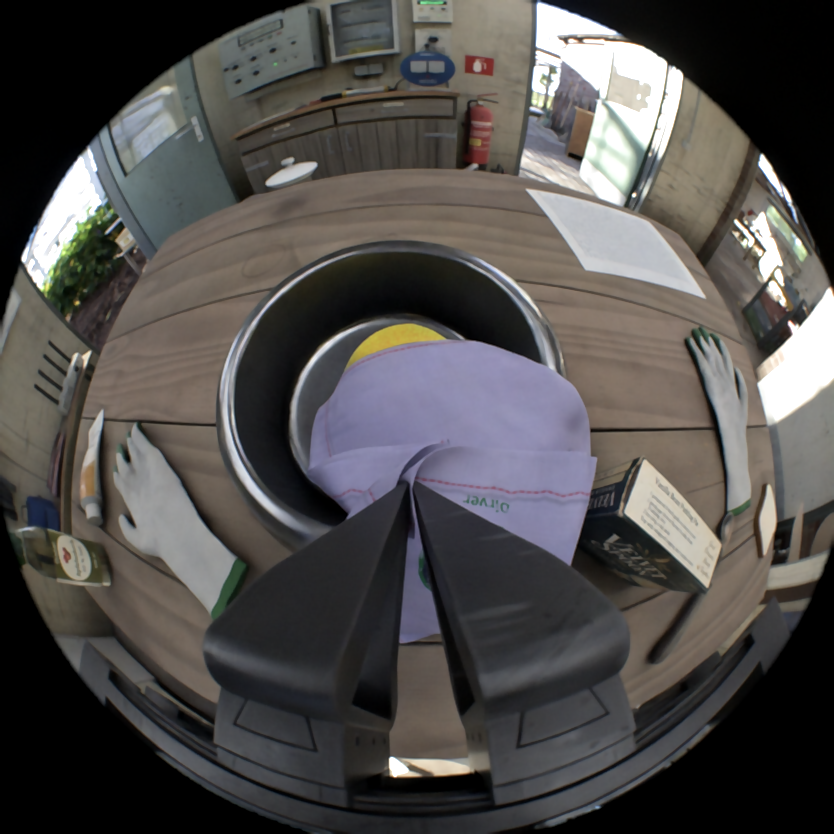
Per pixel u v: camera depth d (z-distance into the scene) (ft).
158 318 0.891
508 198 1.062
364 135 2.927
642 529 0.314
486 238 0.930
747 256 6.070
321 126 2.603
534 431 0.388
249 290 0.877
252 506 0.382
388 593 0.207
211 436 0.686
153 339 0.844
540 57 5.629
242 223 1.094
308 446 0.632
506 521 0.342
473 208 1.015
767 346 3.660
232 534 0.594
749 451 0.607
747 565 0.429
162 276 1.026
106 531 0.549
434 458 0.338
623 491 0.345
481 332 0.659
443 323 0.724
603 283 0.862
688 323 0.818
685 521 0.312
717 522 0.538
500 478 0.361
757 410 0.668
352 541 0.176
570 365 0.736
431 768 1.495
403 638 0.508
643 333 0.784
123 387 0.769
